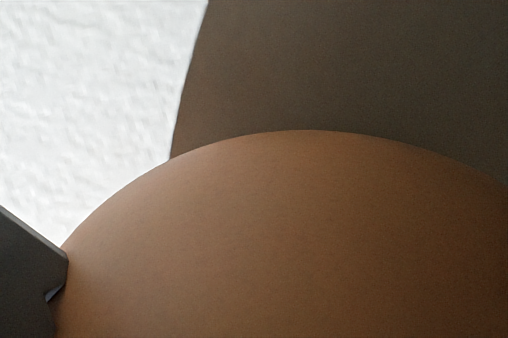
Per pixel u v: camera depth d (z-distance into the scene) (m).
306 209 0.080
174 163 0.091
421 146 0.112
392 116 0.110
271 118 0.109
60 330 0.081
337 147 0.087
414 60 0.108
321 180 0.083
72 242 0.089
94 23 0.103
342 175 0.083
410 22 0.106
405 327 0.074
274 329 0.074
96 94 0.106
